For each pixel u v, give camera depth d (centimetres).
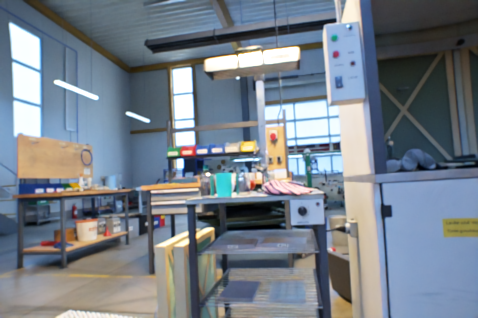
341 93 108.0
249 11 1044.5
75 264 366.1
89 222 413.0
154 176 1393.5
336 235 393.7
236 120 1334.5
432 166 103.6
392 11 133.6
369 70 104.5
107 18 1027.1
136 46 1243.5
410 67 152.3
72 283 289.6
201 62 1364.7
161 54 1337.7
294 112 1269.3
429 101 149.7
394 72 153.6
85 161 490.8
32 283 297.0
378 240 103.5
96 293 258.4
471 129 145.0
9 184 800.9
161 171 1388.4
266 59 145.0
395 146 151.7
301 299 123.2
